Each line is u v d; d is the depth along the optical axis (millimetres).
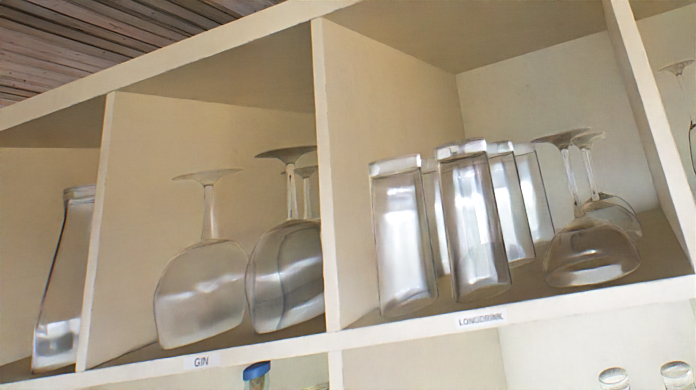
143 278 514
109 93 542
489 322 335
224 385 568
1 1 634
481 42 675
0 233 630
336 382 360
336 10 464
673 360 605
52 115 574
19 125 583
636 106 481
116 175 517
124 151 532
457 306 362
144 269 517
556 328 660
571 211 698
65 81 876
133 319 493
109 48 792
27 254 650
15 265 635
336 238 398
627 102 716
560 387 638
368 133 494
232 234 637
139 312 501
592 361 634
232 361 394
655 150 356
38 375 472
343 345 366
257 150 722
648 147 480
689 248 308
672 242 416
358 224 433
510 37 682
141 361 426
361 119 488
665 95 701
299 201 778
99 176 509
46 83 871
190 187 598
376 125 515
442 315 348
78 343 453
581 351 642
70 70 841
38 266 658
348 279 398
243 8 751
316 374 710
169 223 559
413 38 594
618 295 314
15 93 885
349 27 513
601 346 636
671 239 430
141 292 508
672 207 351
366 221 446
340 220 409
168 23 750
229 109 692
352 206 432
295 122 823
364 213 447
